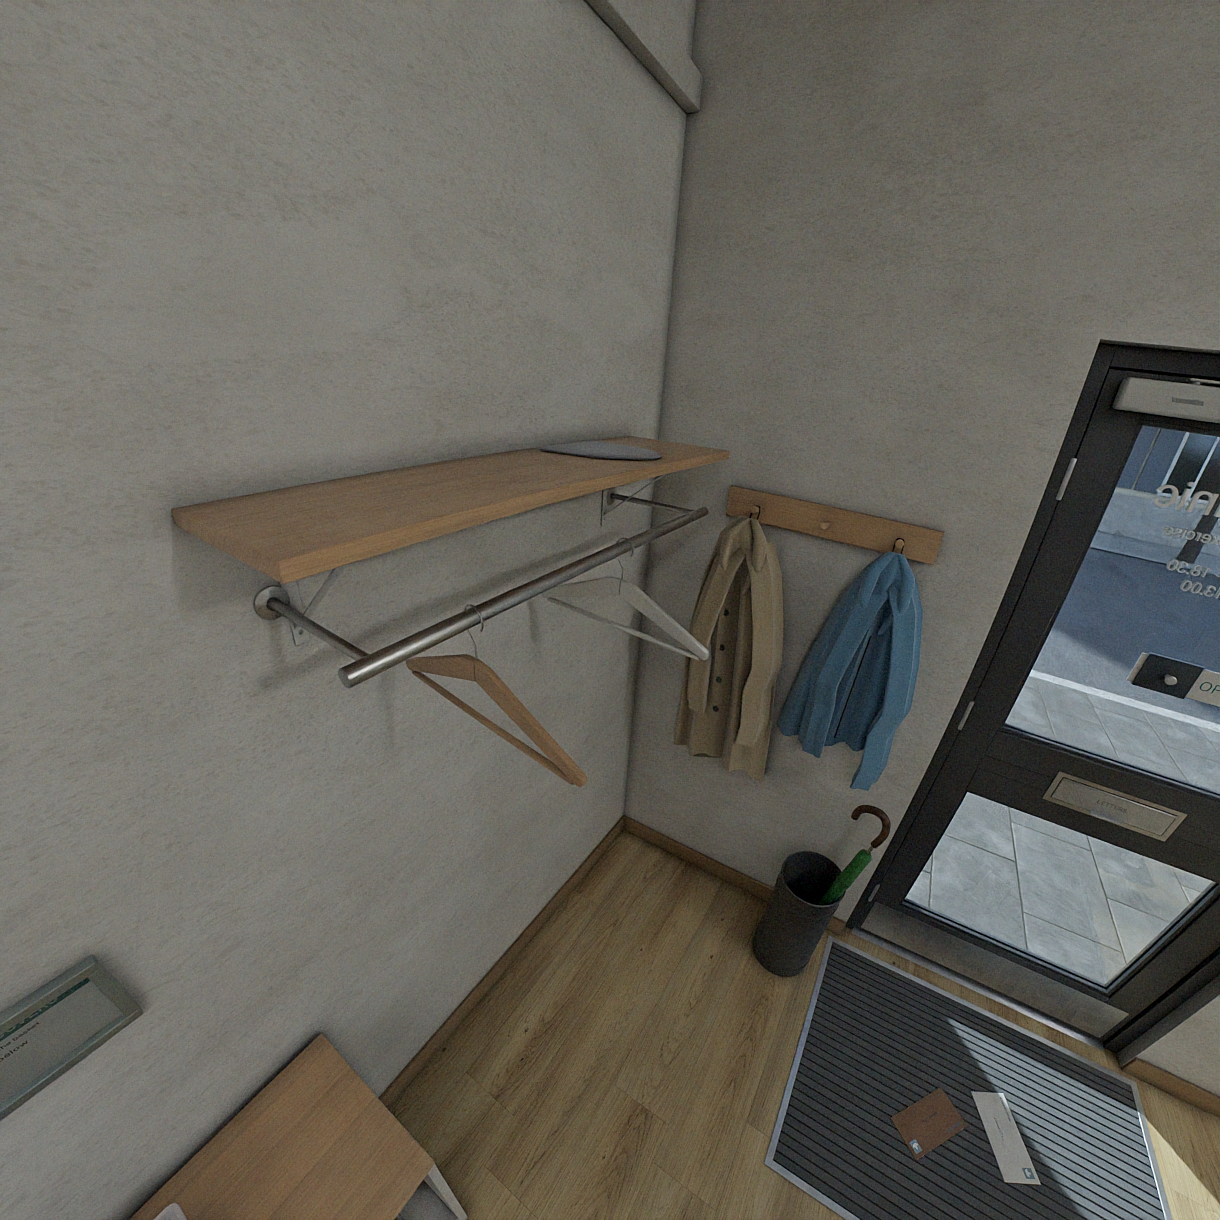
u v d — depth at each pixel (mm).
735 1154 1216
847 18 905
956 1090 1353
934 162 931
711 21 1028
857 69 933
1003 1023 1526
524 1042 1446
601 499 1357
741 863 1986
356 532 479
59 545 451
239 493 593
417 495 628
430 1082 1320
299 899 840
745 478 1429
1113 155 786
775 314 1219
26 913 492
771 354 1263
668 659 1811
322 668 774
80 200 388
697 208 1213
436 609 962
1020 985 1550
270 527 481
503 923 1563
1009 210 898
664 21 961
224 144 461
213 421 543
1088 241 851
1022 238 904
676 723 1817
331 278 604
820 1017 1554
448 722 1081
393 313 696
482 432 927
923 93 894
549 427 1087
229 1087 792
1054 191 850
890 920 1754
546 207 871
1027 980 1529
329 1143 785
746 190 1138
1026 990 1544
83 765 514
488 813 1314
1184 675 1049
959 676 1293
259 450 599
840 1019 1550
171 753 599
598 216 996
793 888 1765
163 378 487
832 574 1393
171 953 653
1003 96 834
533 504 673
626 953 1746
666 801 2083
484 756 1230
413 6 562
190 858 651
